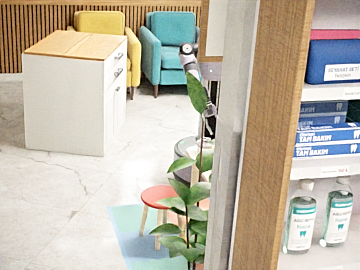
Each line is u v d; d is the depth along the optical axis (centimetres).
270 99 137.5
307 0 118.8
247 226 155.0
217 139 167.3
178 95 607.7
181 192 205.6
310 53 127.2
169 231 215.1
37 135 455.9
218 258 171.8
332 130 137.7
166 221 361.3
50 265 322.2
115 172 433.1
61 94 440.9
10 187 401.7
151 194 342.9
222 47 159.2
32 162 439.9
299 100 127.1
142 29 616.0
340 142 139.6
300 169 134.3
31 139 457.8
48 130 453.1
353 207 173.5
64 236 349.8
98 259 330.3
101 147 452.5
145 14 631.0
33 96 444.3
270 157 139.2
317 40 127.8
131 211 380.8
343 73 130.4
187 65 378.6
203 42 157.1
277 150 135.3
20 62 610.8
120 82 491.3
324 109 145.8
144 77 643.7
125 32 602.5
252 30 146.7
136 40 564.3
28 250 334.1
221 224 167.8
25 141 459.2
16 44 603.5
